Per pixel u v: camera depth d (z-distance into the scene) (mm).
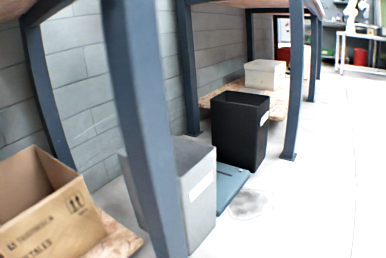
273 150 1166
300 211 737
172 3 1146
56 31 691
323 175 901
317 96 1941
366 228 568
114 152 1039
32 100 677
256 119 888
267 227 701
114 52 290
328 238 589
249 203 829
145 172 356
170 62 1237
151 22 285
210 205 656
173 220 426
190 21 1164
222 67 1737
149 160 339
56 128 693
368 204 665
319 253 546
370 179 791
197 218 604
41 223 348
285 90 1512
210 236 704
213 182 636
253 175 992
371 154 963
